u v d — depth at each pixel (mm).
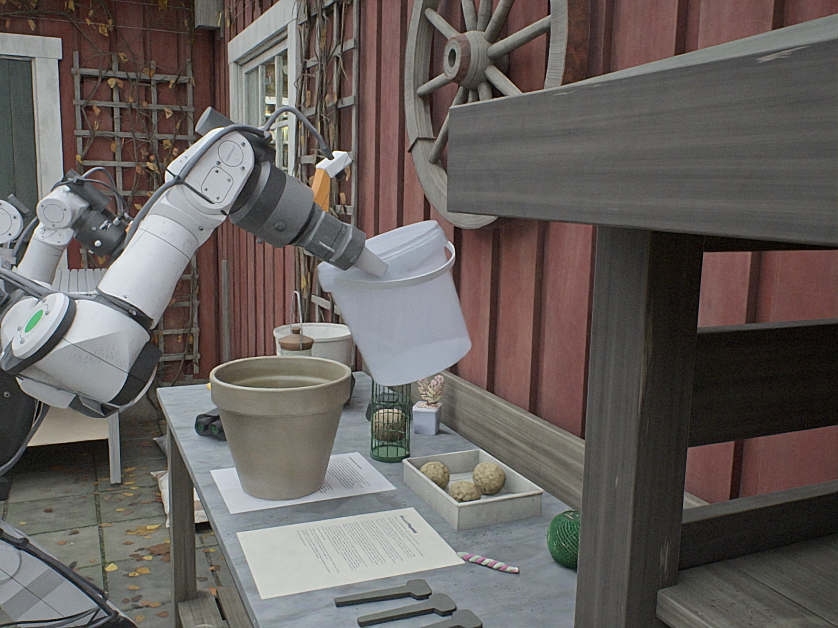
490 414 1584
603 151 396
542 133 446
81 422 3696
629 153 378
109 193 4238
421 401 1762
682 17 1101
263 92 3520
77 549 2919
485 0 1477
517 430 1490
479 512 1253
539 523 1275
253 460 1309
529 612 1006
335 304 2491
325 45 2365
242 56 3647
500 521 1273
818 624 533
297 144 2728
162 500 3282
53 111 4080
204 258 4538
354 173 2264
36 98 4057
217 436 1671
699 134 336
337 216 2449
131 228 875
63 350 783
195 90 4377
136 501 3363
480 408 1622
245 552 1150
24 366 791
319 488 1389
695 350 554
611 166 391
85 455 3912
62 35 4063
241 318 4012
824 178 282
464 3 1547
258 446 1293
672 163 352
